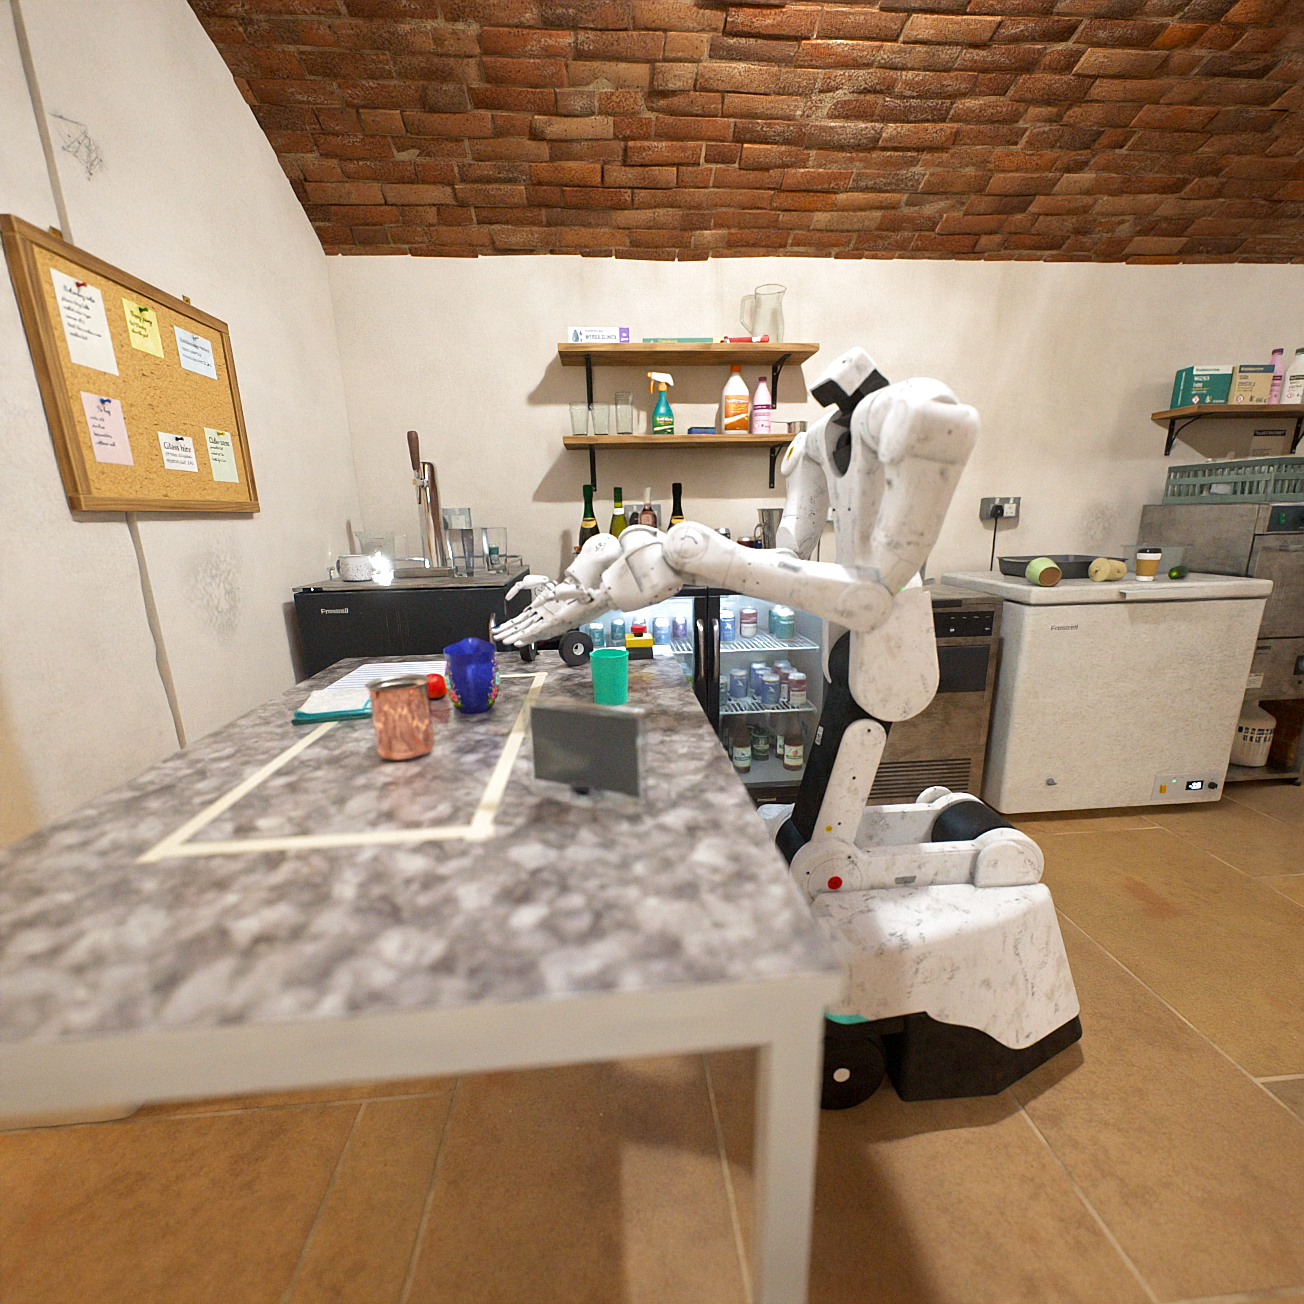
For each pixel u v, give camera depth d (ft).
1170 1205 3.150
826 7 4.886
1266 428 8.257
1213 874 5.945
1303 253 7.627
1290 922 5.245
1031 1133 3.528
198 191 4.692
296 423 6.065
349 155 5.892
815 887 3.837
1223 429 8.212
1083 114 5.893
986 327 7.642
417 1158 3.460
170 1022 1.433
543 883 1.945
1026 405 7.919
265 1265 2.978
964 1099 3.739
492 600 5.742
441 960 1.615
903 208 6.772
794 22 4.963
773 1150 1.711
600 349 6.687
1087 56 5.341
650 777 2.713
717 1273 2.907
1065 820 7.029
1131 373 7.929
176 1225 3.154
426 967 1.591
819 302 7.413
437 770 2.836
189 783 2.751
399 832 2.279
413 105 5.482
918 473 2.726
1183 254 7.541
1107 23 5.093
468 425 7.430
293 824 2.358
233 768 2.909
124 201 3.945
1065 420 8.009
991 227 7.022
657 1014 1.521
